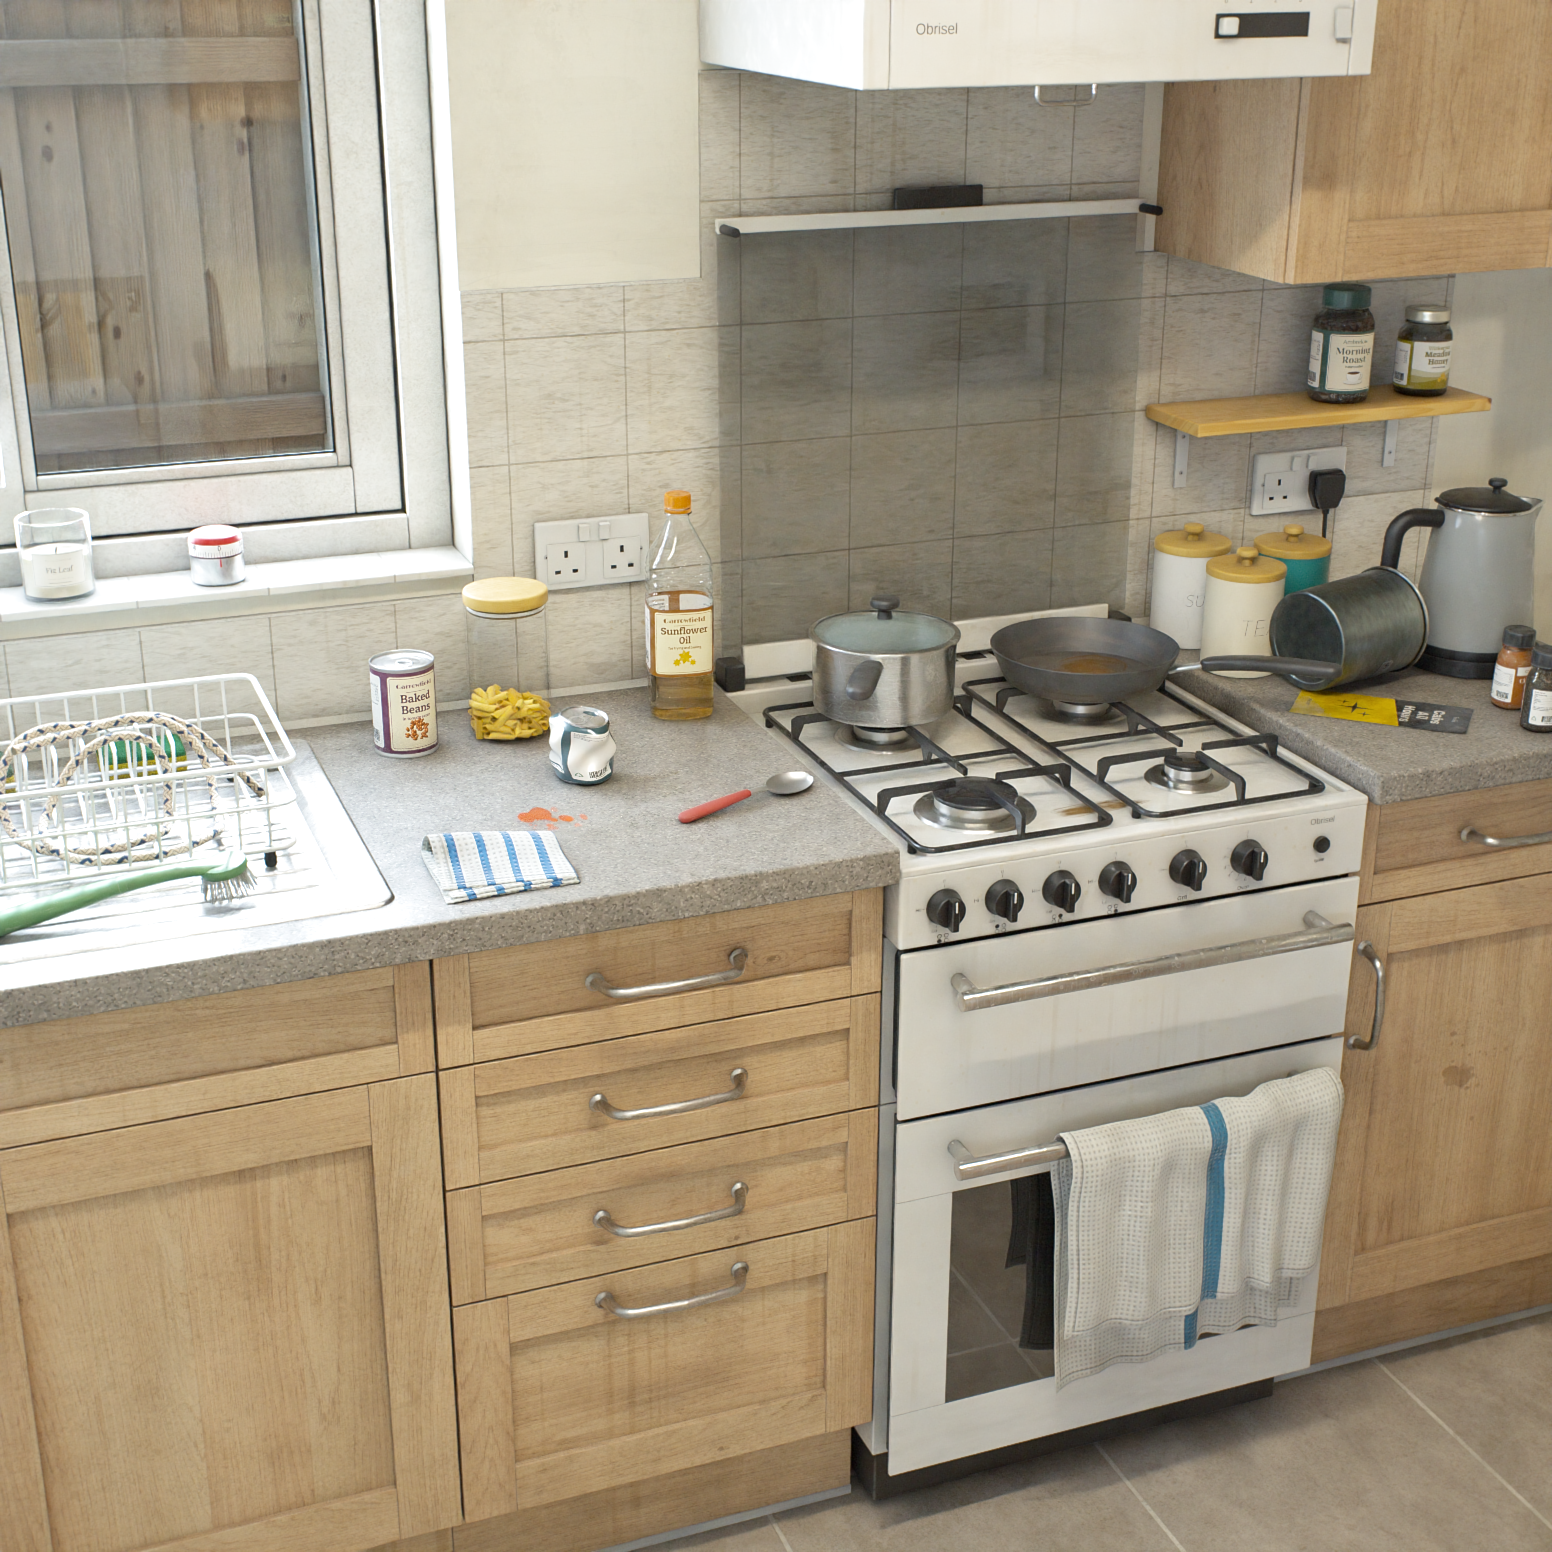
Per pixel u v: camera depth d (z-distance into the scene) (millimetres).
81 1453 2282
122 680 2599
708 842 2359
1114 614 3024
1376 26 2565
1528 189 2718
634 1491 2636
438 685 2744
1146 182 2875
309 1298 2319
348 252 2631
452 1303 2377
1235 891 2537
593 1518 2627
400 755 2591
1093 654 2922
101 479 2626
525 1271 2396
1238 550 2853
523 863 2281
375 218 2629
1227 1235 2600
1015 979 2459
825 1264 2543
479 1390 2427
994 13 2213
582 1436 2509
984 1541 2678
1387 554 2865
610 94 2584
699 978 2302
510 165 2569
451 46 2501
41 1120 2135
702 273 2689
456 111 2527
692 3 2583
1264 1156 2594
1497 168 2691
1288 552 2924
